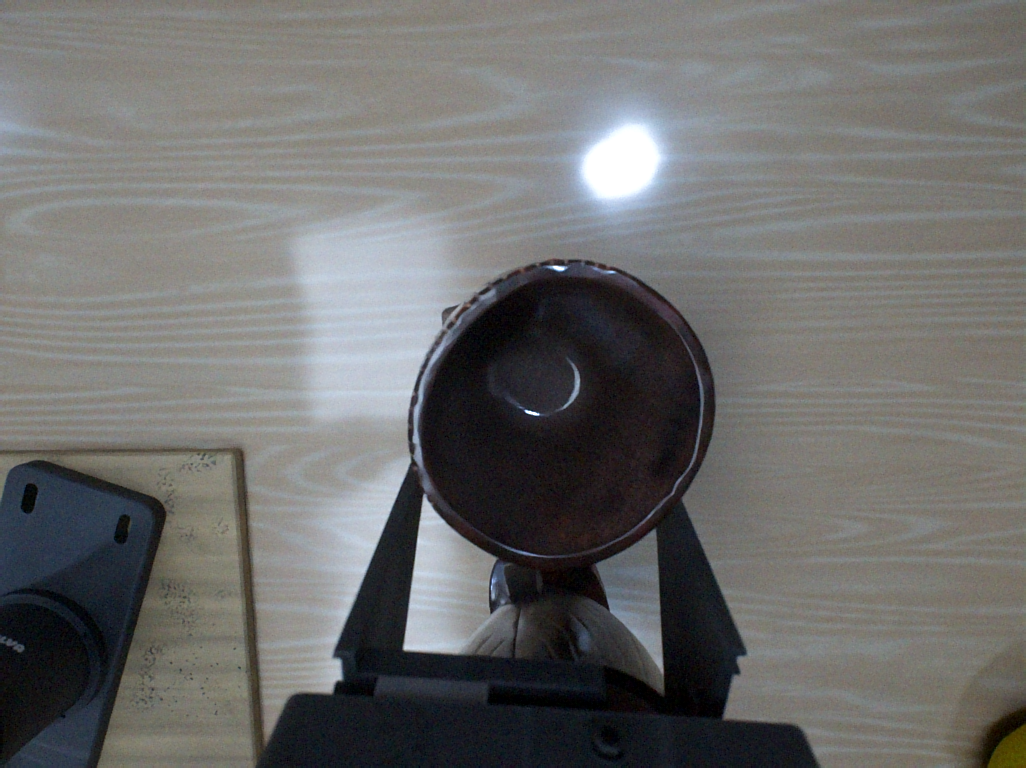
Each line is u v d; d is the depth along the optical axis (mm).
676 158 284
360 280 295
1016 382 293
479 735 107
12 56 286
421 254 292
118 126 289
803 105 280
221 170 290
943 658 311
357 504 309
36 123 289
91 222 294
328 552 312
